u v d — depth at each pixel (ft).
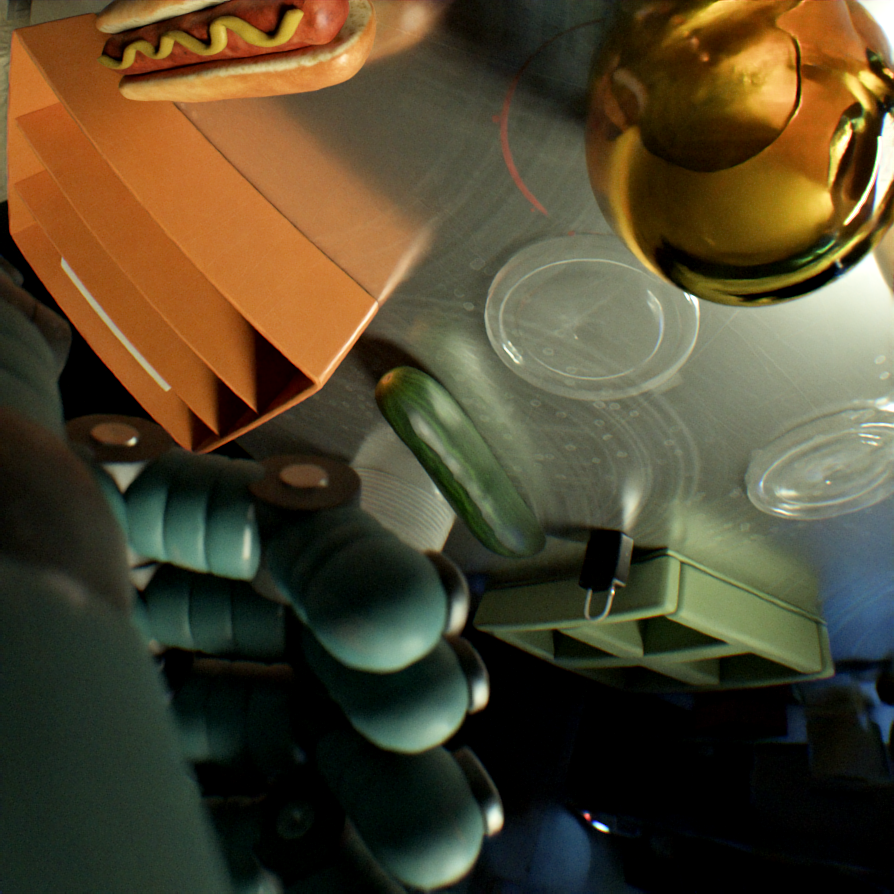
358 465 0.911
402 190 0.668
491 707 2.188
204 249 0.665
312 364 0.591
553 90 0.534
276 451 1.083
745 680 0.342
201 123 0.855
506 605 0.707
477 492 0.602
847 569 0.335
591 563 0.566
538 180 0.565
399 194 0.672
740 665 0.382
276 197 0.800
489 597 0.774
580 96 0.519
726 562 0.478
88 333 1.068
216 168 0.805
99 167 0.960
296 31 0.503
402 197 0.671
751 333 0.445
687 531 0.519
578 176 0.538
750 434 0.451
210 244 0.677
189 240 0.664
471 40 0.572
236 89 0.600
